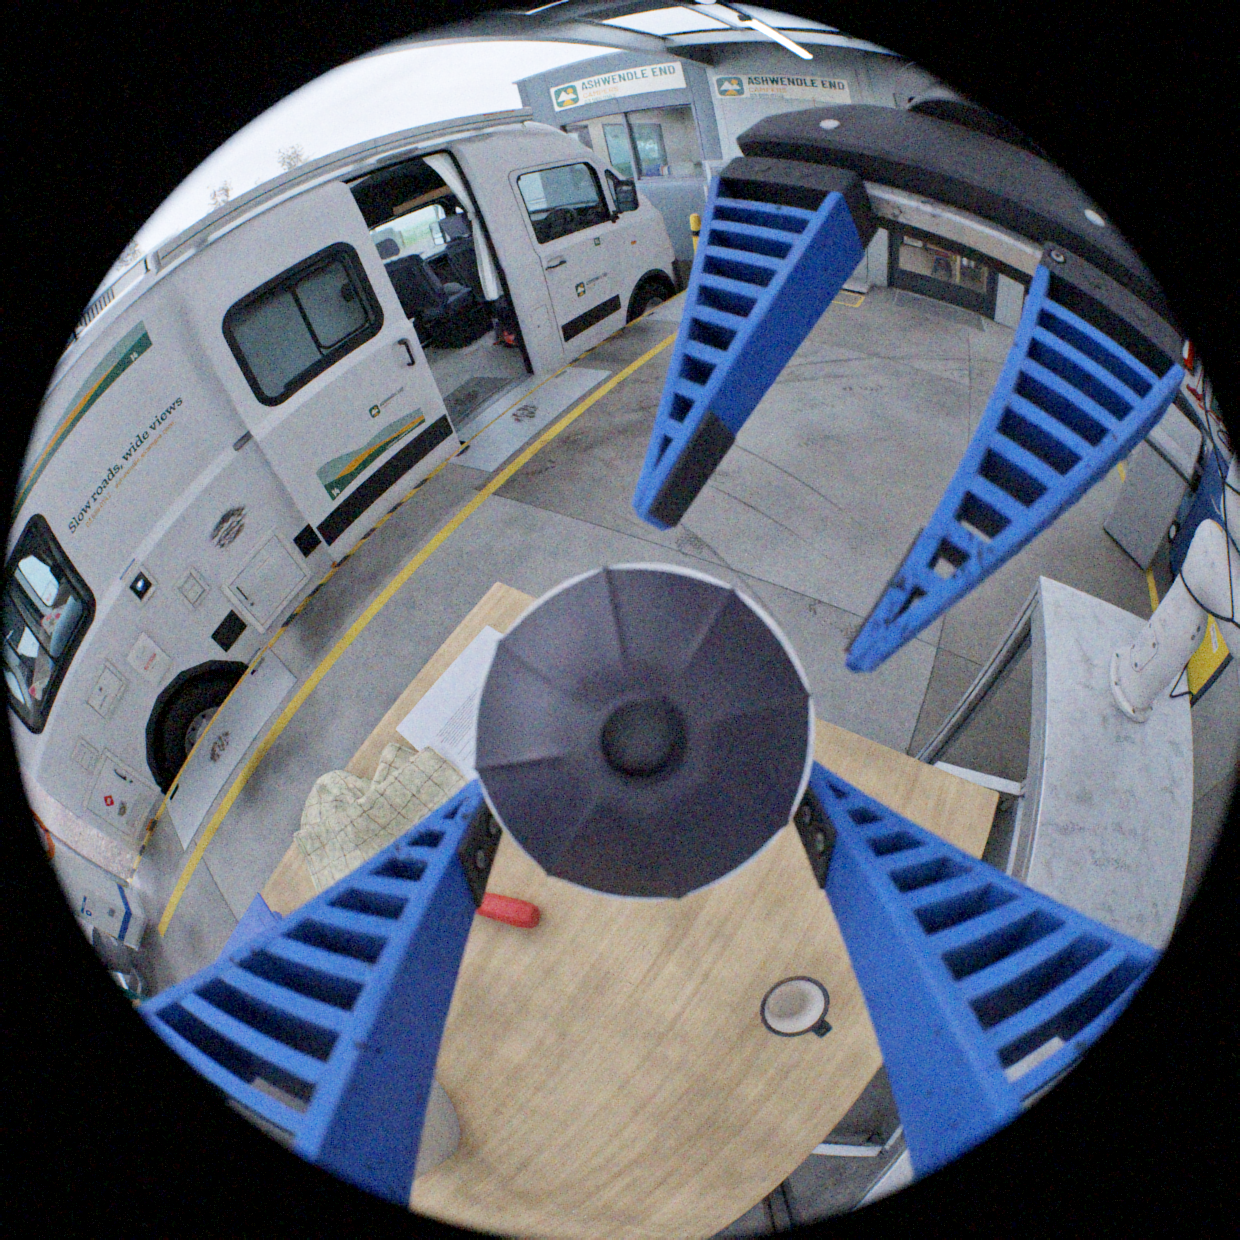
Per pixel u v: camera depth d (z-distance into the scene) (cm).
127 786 136.7
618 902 49.8
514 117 175.4
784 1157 26.2
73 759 102.7
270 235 121.5
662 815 6.5
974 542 6.7
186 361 123.2
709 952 44.9
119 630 128.6
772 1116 30.8
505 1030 41.2
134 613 135.3
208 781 157.4
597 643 7.2
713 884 8.3
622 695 6.7
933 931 5.2
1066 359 5.4
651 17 126.4
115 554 121.1
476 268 278.4
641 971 44.6
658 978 43.9
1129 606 136.1
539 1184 26.2
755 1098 32.8
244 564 184.6
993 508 6.5
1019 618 66.7
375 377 201.9
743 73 228.2
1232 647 20.5
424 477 254.8
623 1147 30.3
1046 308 5.4
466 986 44.9
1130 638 49.3
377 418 213.5
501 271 251.1
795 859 49.5
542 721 7.0
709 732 6.6
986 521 7.2
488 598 79.5
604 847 6.8
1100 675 48.0
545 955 46.8
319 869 54.6
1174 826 30.0
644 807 6.5
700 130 315.4
